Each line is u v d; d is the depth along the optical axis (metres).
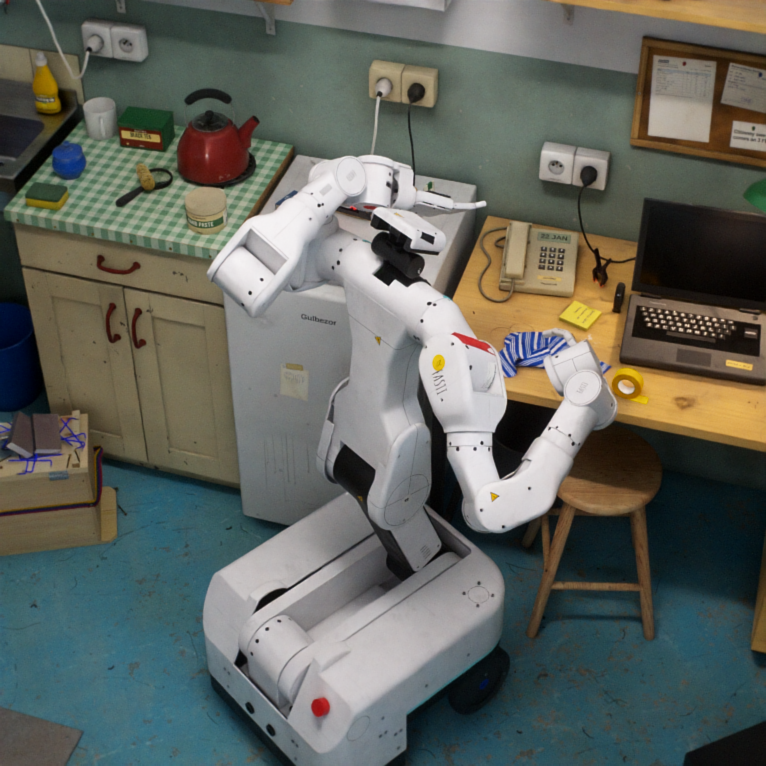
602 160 3.438
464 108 3.516
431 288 2.717
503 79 3.433
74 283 3.614
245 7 3.522
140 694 3.456
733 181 3.416
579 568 3.771
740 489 3.993
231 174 3.561
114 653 3.550
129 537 3.848
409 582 3.238
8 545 3.773
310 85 3.609
